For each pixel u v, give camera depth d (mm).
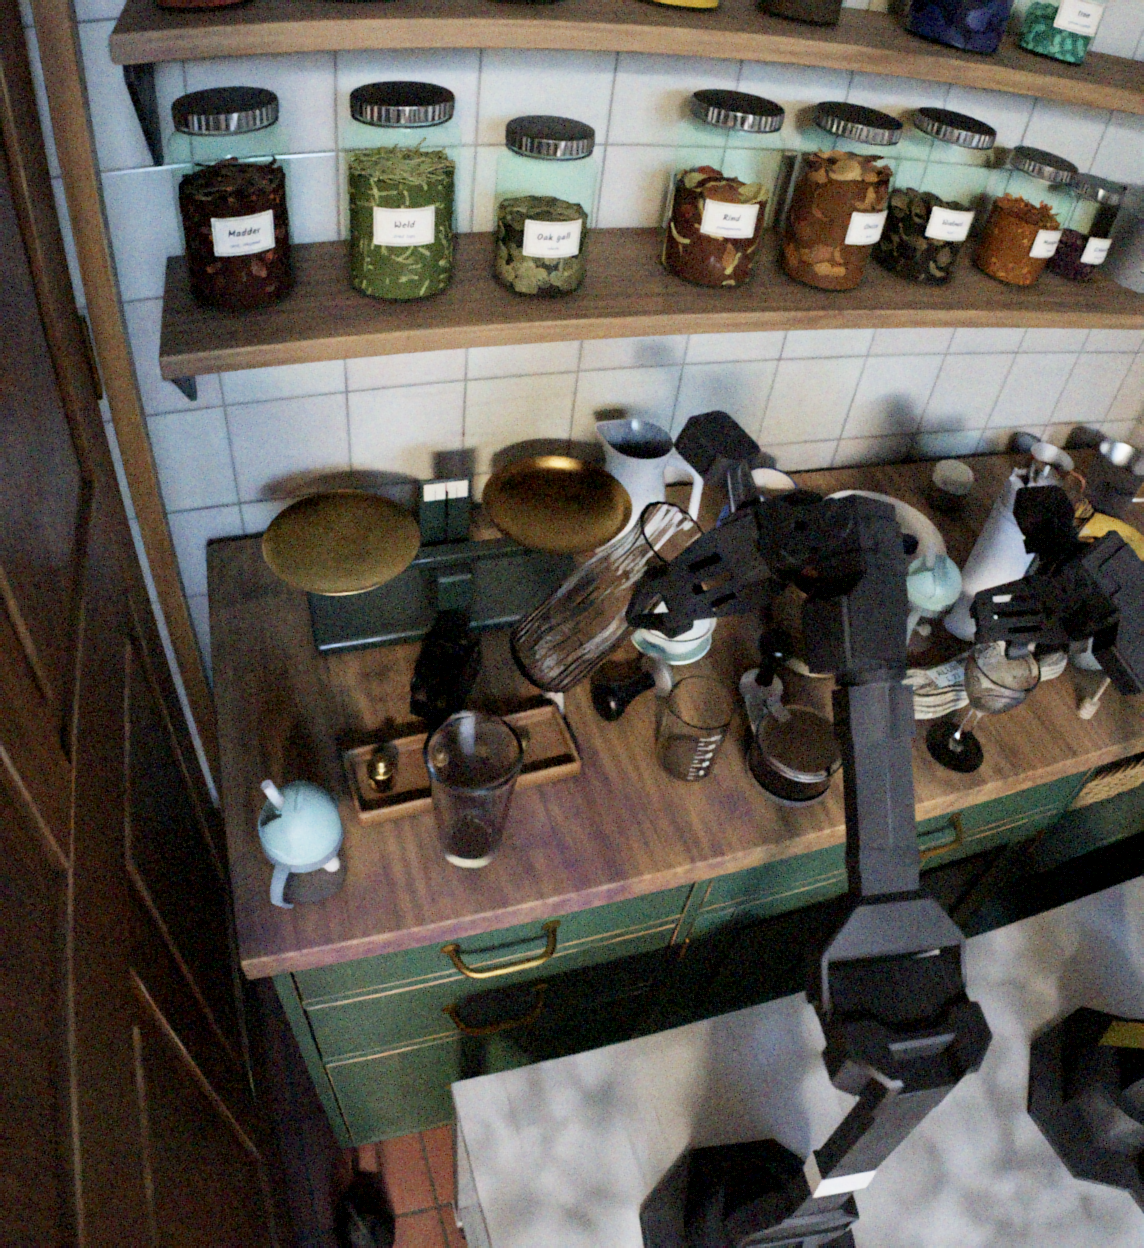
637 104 976
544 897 899
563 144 813
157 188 881
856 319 997
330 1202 1392
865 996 543
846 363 1339
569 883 913
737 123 857
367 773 942
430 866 909
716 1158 853
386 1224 1329
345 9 669
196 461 1129
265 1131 1319
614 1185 835
